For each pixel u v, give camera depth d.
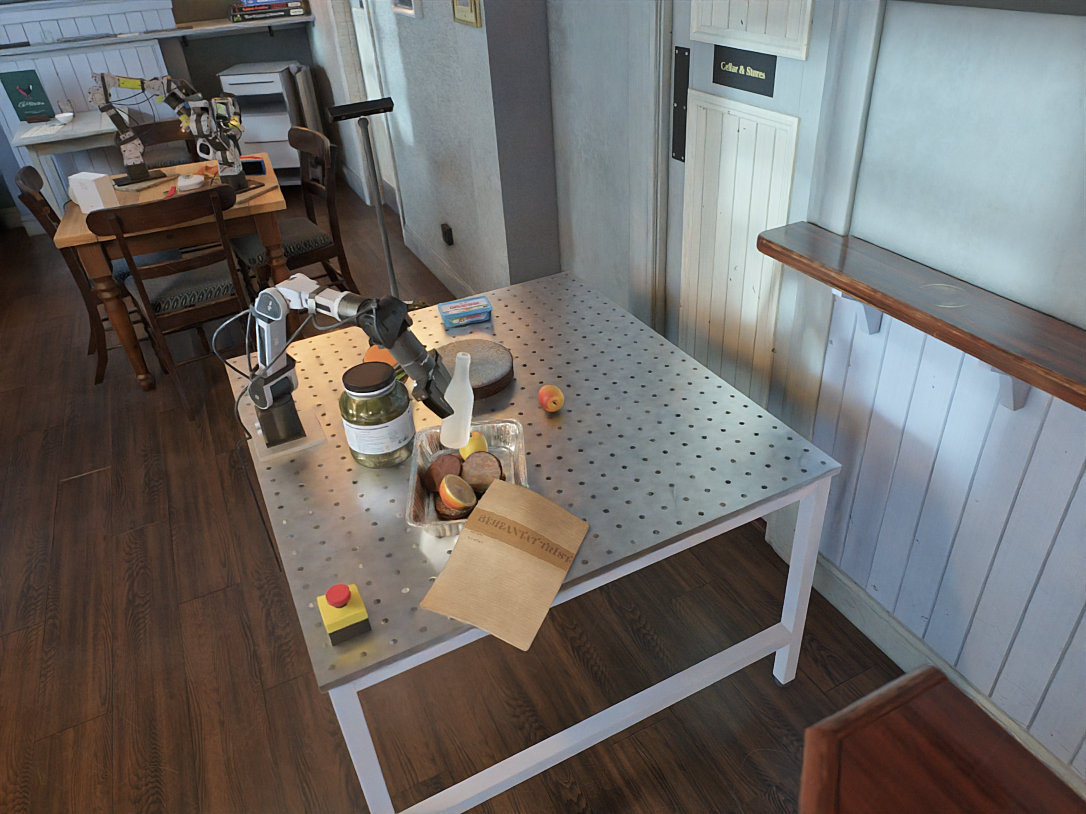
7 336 3.982
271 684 2.072
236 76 5.250
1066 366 1.232
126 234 3.022
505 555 1.376
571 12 2.585
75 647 2.219
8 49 4.658
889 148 1.587
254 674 2.103
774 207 2.014
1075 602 1.489
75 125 4.656
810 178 1.868
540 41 2.780
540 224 3.137
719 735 1.873
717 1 1.984
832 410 1.962
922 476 1.751
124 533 2.627
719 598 2.235
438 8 3.115
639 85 2.312
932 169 1.510
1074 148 1.260
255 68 5.372
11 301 4.364
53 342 3.893
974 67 1.373
